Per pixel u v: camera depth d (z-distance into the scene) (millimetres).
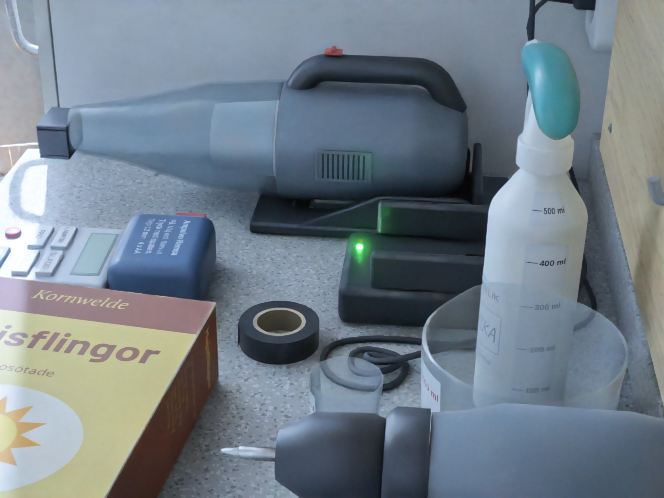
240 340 896
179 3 1138
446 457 474
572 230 742
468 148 1138
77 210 1102
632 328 868
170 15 1145
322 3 1124
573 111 700
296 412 828
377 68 1033
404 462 474
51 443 686
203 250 943
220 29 1147
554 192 738
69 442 687
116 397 727
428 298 911
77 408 717
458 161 1037
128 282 915
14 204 1112
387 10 1121
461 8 1113
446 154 1031
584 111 1149
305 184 1051
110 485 654
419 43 1133
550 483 464
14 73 2864
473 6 1110
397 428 482
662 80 729
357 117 1029
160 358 766
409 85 1155
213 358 840
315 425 489
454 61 1138
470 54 1133
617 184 885
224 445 794
